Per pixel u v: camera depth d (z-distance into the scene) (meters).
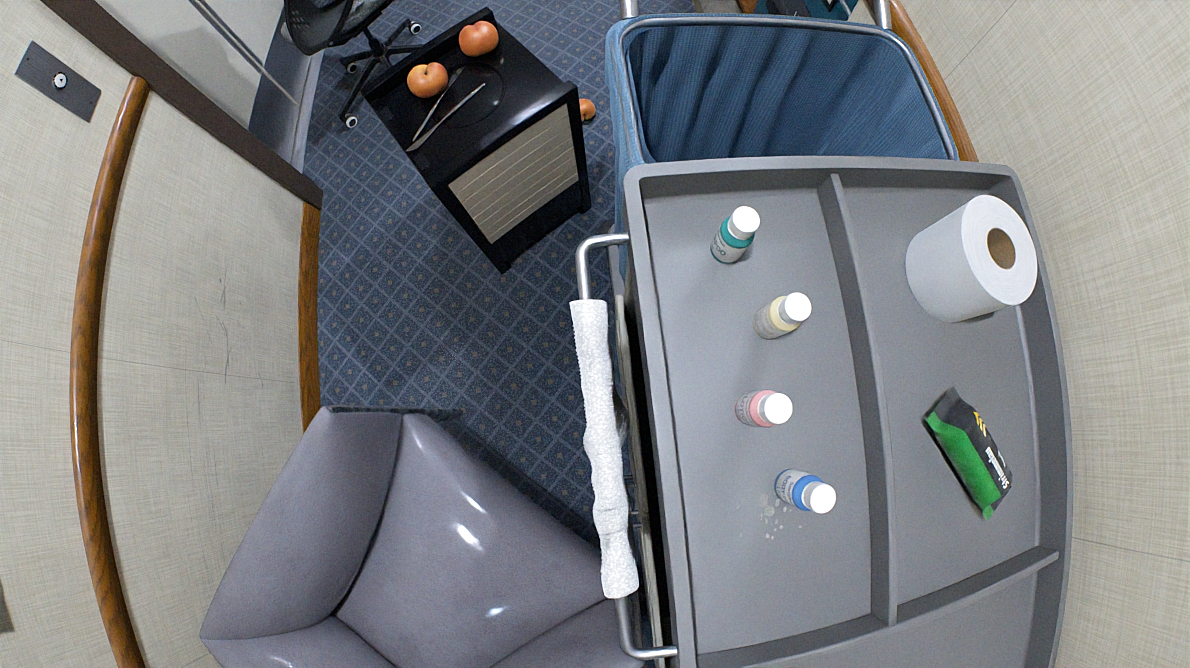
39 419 0.403
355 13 1.082
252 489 1.006
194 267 0.882
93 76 0.472
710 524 0.402
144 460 0.660
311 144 1.554
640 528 0.837
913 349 0.420
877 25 0.512
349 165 1.532
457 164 0.848
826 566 0.392
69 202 0.480
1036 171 0.402
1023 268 0.330
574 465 1.368
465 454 1.007
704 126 0.779
